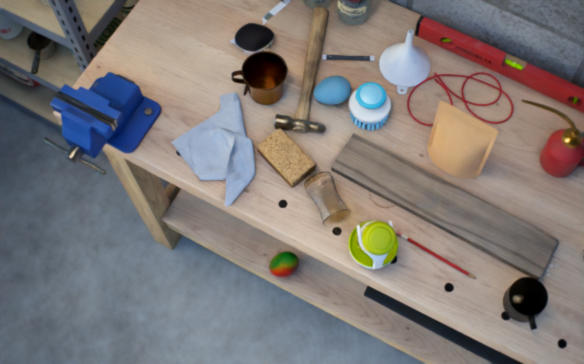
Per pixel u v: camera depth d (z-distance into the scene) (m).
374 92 1.537
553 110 1.402
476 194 1.534
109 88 1.569
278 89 1.589
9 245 2.444
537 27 1.556
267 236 2.180
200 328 2.322
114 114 1.484
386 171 1.539
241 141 1.573
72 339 2.313
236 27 1.712
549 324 1.420
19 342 2.310
